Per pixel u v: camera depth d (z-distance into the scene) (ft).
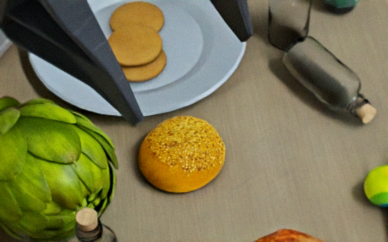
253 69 3.211
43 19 1.515
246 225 2.825
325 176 2.927
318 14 3.365
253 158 2.979
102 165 2.631
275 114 3.087
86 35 1.442
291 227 2.816
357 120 3.061
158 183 2.870
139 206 2.879
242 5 1.607
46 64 3.174
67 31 1.423
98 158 2.626
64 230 2.665
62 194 2.571
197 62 3.209
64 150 2.582
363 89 3.142
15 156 2.580
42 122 2.643
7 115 2.655
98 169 2.627
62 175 2.571
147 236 2.812
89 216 2.452
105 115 3.105
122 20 3.311
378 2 3.393
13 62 3.265
